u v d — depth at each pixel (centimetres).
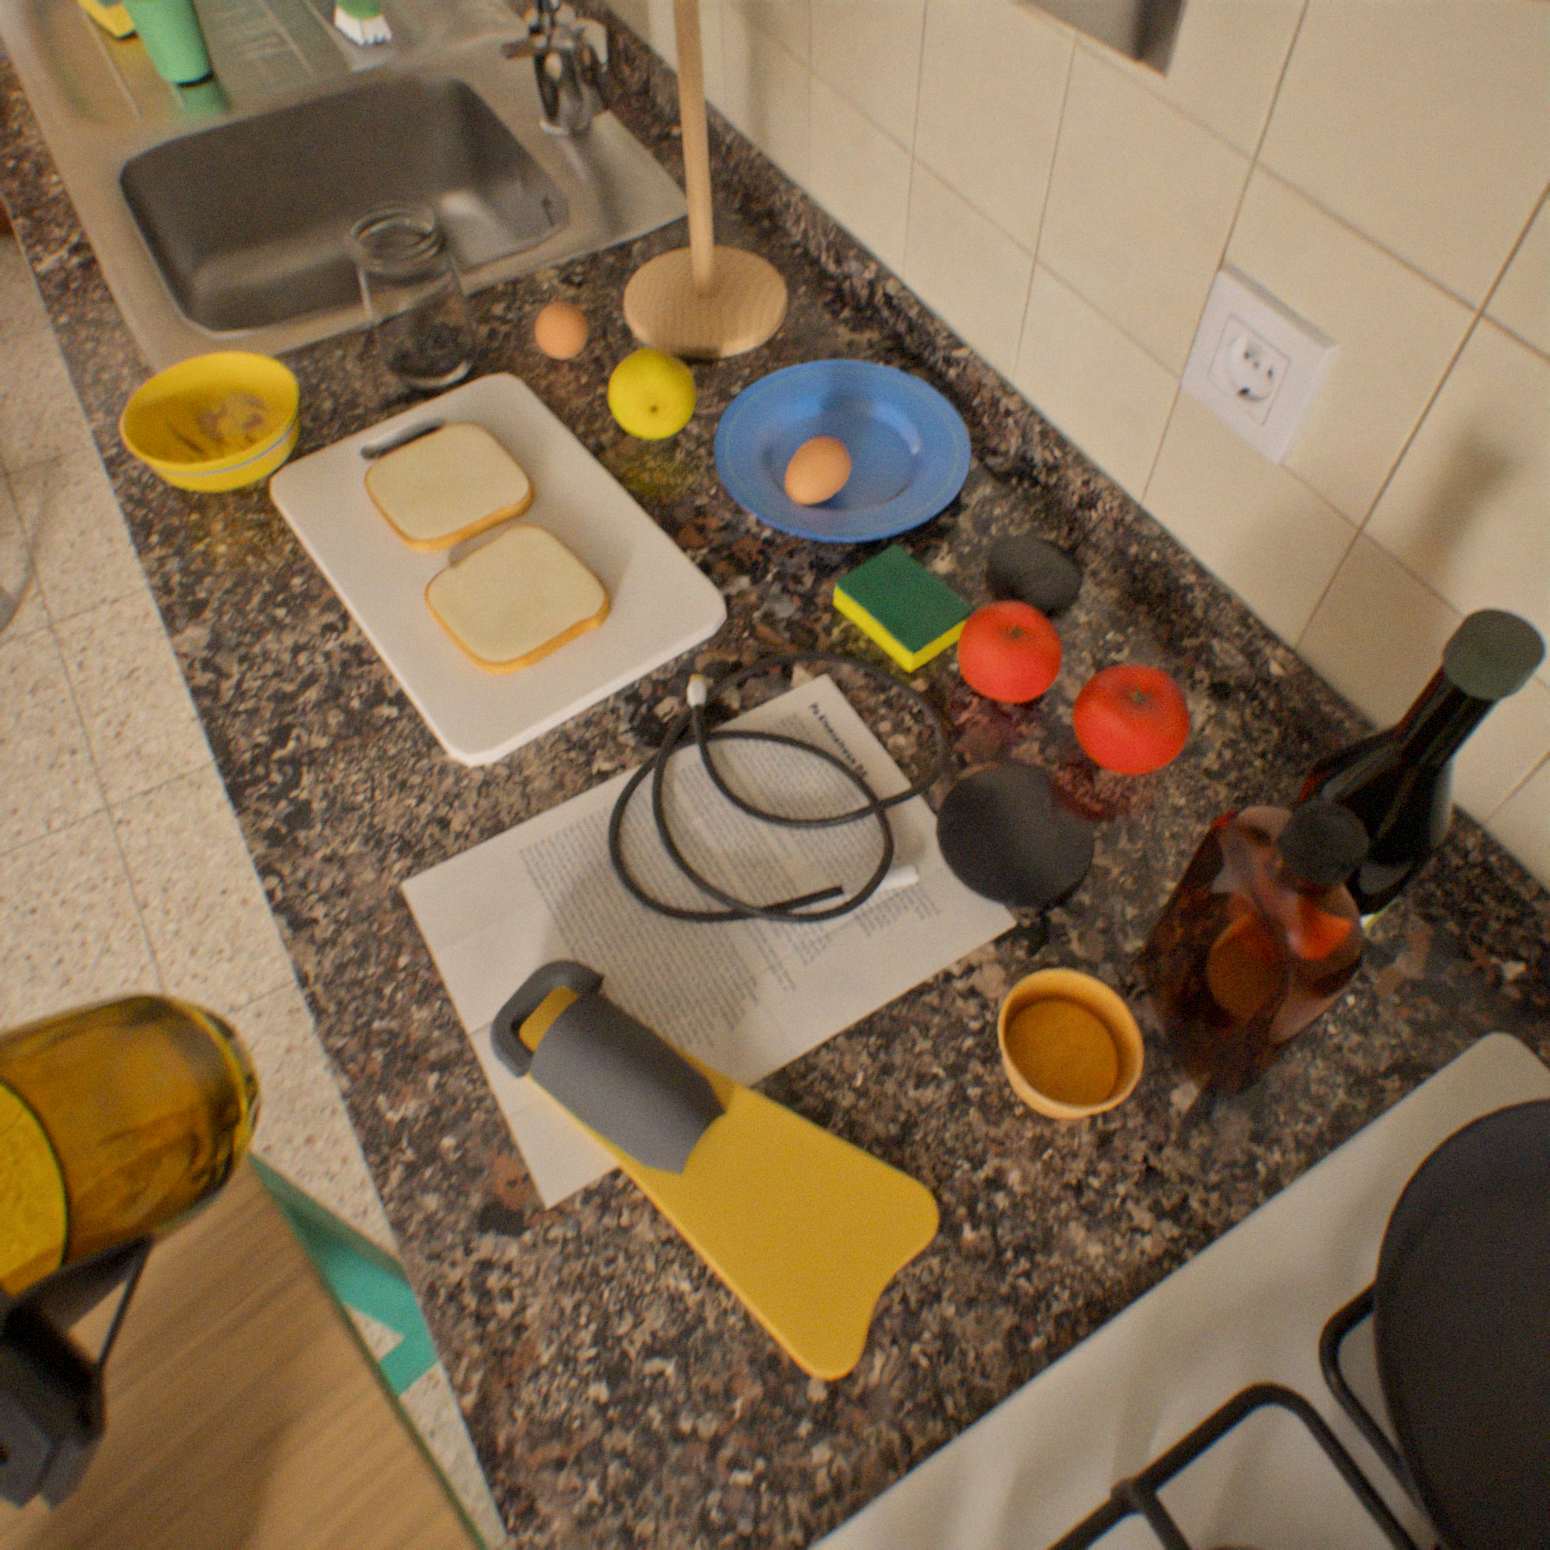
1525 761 65.6
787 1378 56.7
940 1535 52.6
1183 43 65.1
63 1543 65.1
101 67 129.1
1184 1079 65.2
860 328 102.9
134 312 102.8
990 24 77.8
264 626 83.1
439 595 81.8
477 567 83.3
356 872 72.1
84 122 120.7
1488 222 54.6
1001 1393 56.4
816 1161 61.7
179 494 90.6
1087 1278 59.3
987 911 70.8
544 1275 59.2
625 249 109.3
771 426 93.7
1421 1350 52.9
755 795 75.4
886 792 75.6
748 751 77.3
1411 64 54.6
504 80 126.2
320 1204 91.6
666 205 112.9
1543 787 65.3
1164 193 70.9
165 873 170.5
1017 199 82.9
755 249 109.5
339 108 124.8
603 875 72.0
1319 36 58.0
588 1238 60.2
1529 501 58.7
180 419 92.2
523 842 73.3
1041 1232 60.6
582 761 76.8
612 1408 55.9
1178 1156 62.8
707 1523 53.3
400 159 131.7
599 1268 59.4
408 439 94.3
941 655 82.1
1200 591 80.7
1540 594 60.4
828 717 78.9
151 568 86.2
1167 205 71.1
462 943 69.4
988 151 83.5
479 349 100.8
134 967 162.2
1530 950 68.6
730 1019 66.8
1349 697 75.3
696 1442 55.1
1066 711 79.5
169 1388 69.4
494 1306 58.4
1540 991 68.3
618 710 79.2
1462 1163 55.4
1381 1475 54.0
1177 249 71.9
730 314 101.8
